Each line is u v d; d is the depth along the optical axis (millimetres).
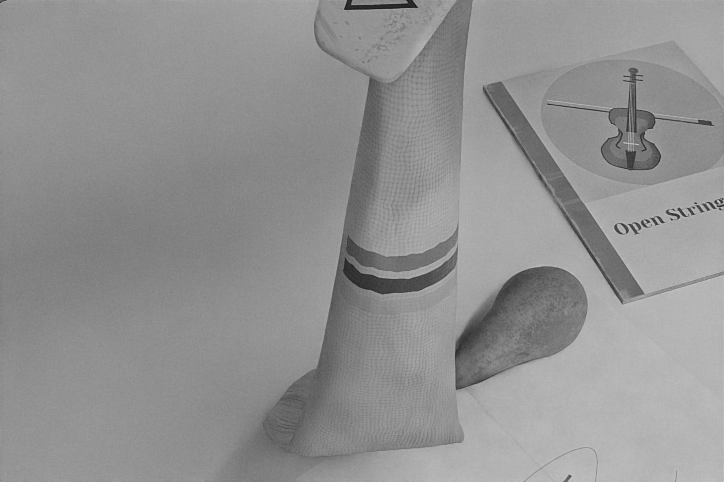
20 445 827
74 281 938
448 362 643
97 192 1011
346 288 594
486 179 1019
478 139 1057
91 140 1060
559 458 816
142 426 838
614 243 955
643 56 1132
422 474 808
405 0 362
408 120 517
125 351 887
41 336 898
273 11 1200
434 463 814
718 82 1112
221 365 877
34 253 960
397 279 575
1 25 1186
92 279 939
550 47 1154
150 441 829
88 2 1214
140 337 896
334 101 1097
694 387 859
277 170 1029
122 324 906
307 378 805
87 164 1037
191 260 953
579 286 848
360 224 563
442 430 678
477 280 935
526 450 821
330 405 651
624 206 986
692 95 1089
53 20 1192
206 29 1179
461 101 566
